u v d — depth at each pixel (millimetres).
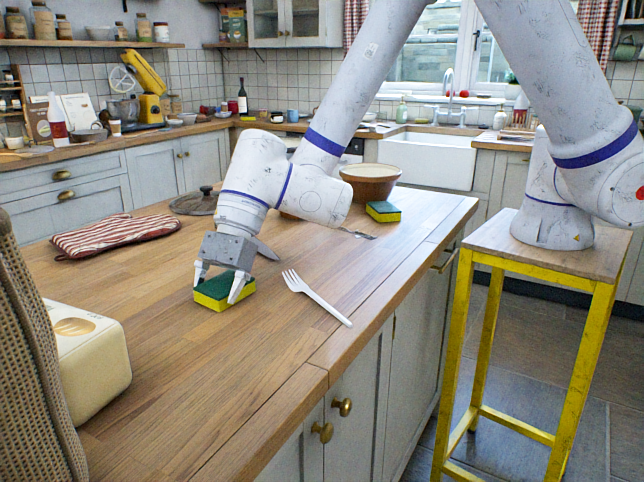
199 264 872
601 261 1040
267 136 867
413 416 1434
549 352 2198
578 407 1095
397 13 891
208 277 963
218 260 838
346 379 852
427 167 2686
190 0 3557
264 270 993
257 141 862
